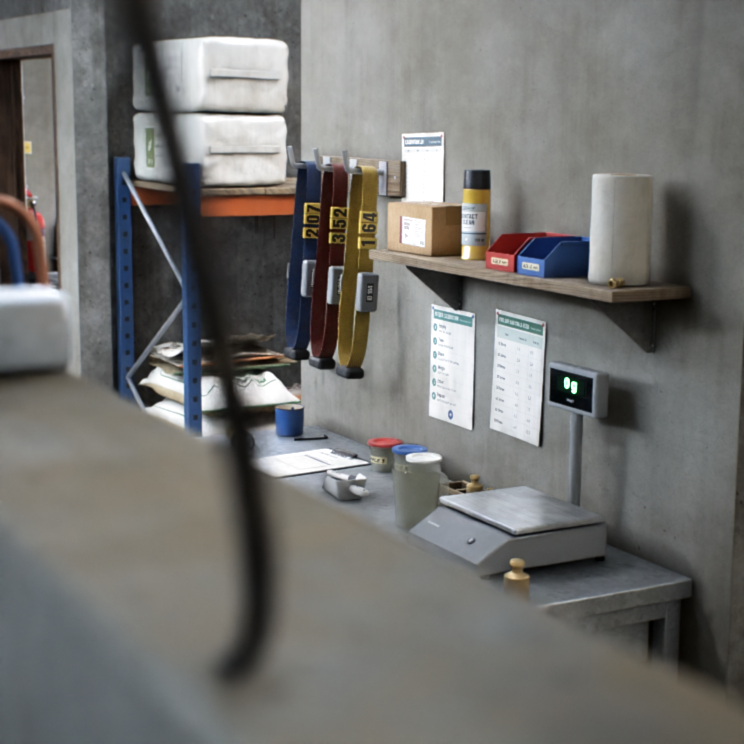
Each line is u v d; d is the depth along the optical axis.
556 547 3.143
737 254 2.919
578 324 3.386
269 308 7.076
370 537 0.546
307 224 4.315
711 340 3.003
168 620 0.456
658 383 3.156
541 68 3.439
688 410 3.079
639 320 3.135
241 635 0.371
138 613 0.462
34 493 0.605
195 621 0.455
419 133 3.928
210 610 0.465
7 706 0.553
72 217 6.560
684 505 3.113
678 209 3.061
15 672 0.539
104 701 0.450
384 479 3.919
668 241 3.095
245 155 5.992
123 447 0.689
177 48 6.037
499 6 3.568
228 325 0.296
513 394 3.630
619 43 3.187
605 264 3.028
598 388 3.196
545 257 3.284
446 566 0.512
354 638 0.441
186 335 5.976
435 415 3.958
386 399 4.198
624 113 3.189
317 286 4.277
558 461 3.494
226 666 0.404
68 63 6.445
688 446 3.088
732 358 2.953
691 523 3.098
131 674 0.429
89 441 0.701
